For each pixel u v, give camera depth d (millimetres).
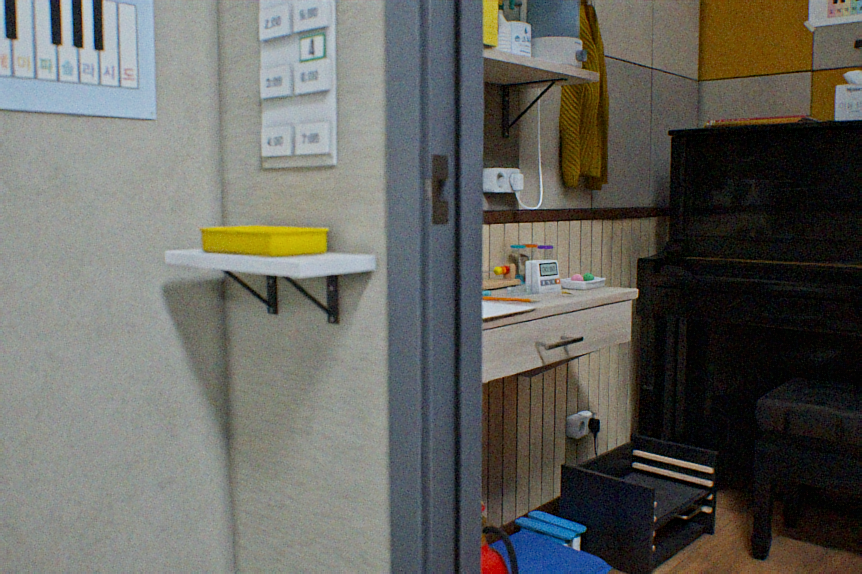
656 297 2473
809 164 2360
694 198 2613
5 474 1218
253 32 1374
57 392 1272
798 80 2738
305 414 1364
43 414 1257
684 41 2857
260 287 1420
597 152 2316
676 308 2434
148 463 1403
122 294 1345
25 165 1210
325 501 1348
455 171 1164
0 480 1213
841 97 2419
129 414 1369
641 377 2561
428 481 1181
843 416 1967
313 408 1348
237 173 1438
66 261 1269
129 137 1335
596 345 1839
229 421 1522
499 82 2016
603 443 2601
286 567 1439
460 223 1168
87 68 1267
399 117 1144
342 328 1282
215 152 1462
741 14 2848
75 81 1254
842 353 2340
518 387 2210
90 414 1316
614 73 2493
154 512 1418
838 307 2118
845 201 2302
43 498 1265
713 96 2945
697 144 2590
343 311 1277
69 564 1304
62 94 1240
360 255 1220
